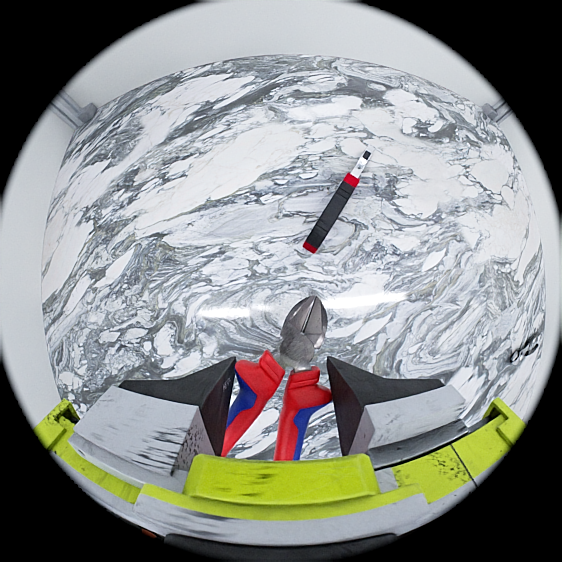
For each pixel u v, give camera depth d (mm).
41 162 211
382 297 258
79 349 256
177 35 183
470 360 250
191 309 259
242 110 277
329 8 148
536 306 252
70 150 283
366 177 268
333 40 238
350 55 276
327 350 255
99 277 263
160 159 273
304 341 111
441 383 62
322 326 113
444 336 254
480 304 256
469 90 248
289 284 260
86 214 270
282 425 99
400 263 261
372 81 282
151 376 254
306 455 246
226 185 268
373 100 278
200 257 263
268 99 278
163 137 276
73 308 260
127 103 286
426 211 265
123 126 281
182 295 260
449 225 264
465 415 243
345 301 259
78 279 263
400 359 253
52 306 261
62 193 275
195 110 278
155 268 263
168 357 256
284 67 284
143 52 193
